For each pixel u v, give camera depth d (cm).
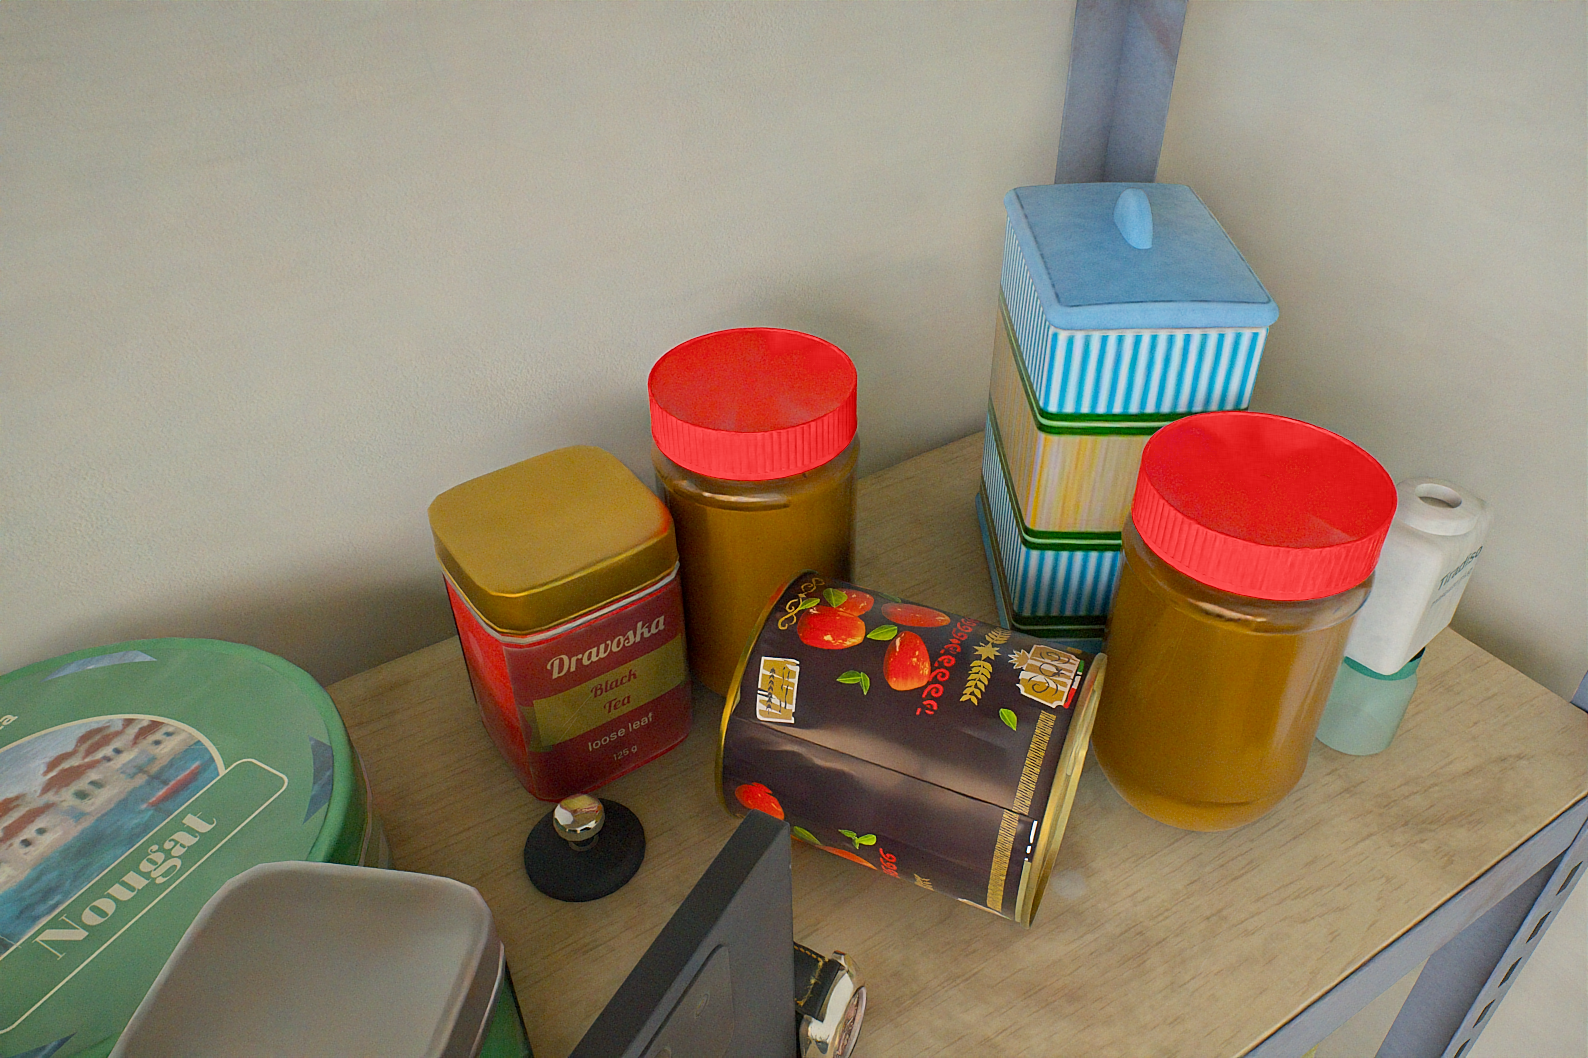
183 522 48.9
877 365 66.1
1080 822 47.4
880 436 69.2
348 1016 28.9
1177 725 43.0
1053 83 62.4
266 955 30.3
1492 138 53.1
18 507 45.1
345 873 32.2
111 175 41.1
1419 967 73.9
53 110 39.2
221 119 42.0
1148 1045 39.9
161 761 41.1
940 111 59.3
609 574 43.3
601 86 49.0
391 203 46.8
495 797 48.9
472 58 45.6
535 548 43.6
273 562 52.1
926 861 39.9
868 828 40.3
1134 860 45.9
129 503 47.3
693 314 57.4
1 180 39.4
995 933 43.4
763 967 32.4
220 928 31.0
